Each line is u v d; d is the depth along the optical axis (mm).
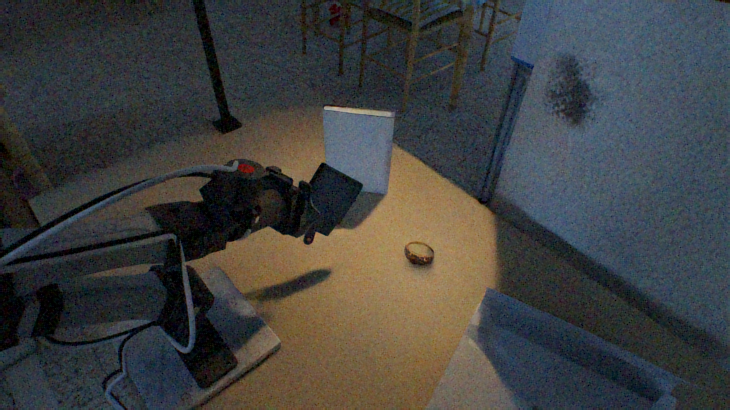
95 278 610
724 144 691
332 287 892
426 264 936
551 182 964
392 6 2405
